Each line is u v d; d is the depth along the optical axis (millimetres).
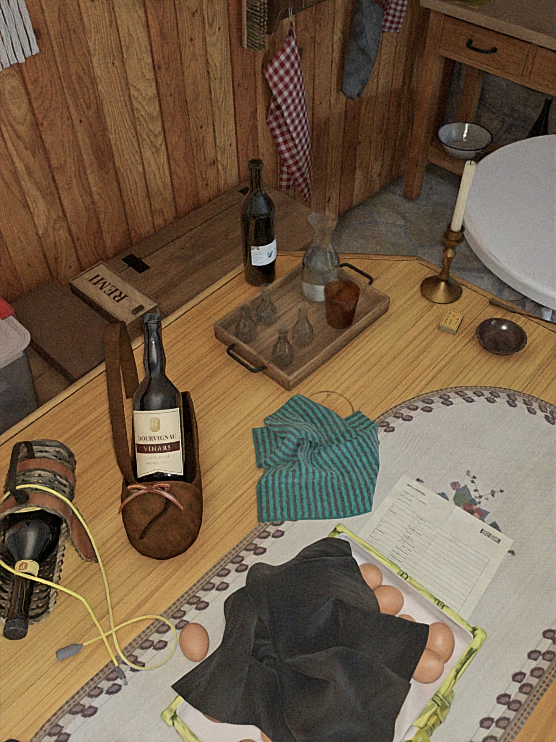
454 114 3089
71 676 967
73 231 1910
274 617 868
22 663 980
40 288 1893
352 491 1145
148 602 1037
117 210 1987
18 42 1503
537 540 1094
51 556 1012
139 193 2014
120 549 1095
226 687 834
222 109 2077
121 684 957
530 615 1014
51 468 1042
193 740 829
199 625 976
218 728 882
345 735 811
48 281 1940
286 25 2086
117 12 1648
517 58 2288
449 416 1262
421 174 2911
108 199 1940
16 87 1563
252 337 1394
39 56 1565
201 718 890
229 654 855
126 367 1142
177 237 2130
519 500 1143
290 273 1481
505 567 1065
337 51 2327
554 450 1209
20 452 1092
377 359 1363
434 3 2355
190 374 1341
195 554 1088
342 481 1164
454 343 1387
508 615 1015
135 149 1915
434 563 1070
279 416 1264
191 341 1401
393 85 2685
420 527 1112
